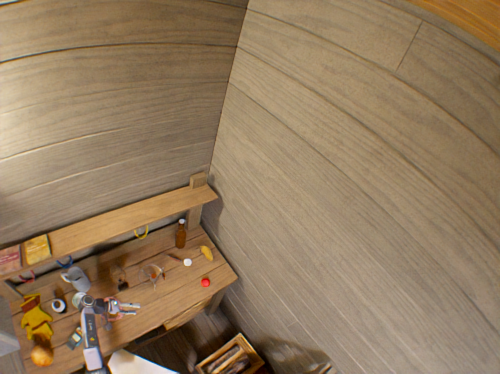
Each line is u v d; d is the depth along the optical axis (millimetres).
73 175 843
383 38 508
